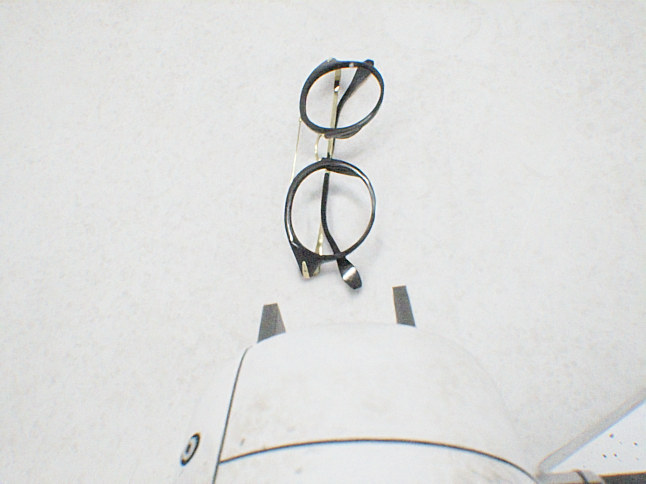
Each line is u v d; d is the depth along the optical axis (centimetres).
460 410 8.5
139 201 27.5
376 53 28.6
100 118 30.5
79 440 22.9
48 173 29.5
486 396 9.2
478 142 25.1
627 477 8.4
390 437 7.7
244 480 7.6
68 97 31.7
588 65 25.7
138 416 22.8
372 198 22.6
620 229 22.2
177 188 27.4
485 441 8.1
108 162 29.0
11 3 36.6
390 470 7.2
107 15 34.1
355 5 30.3
